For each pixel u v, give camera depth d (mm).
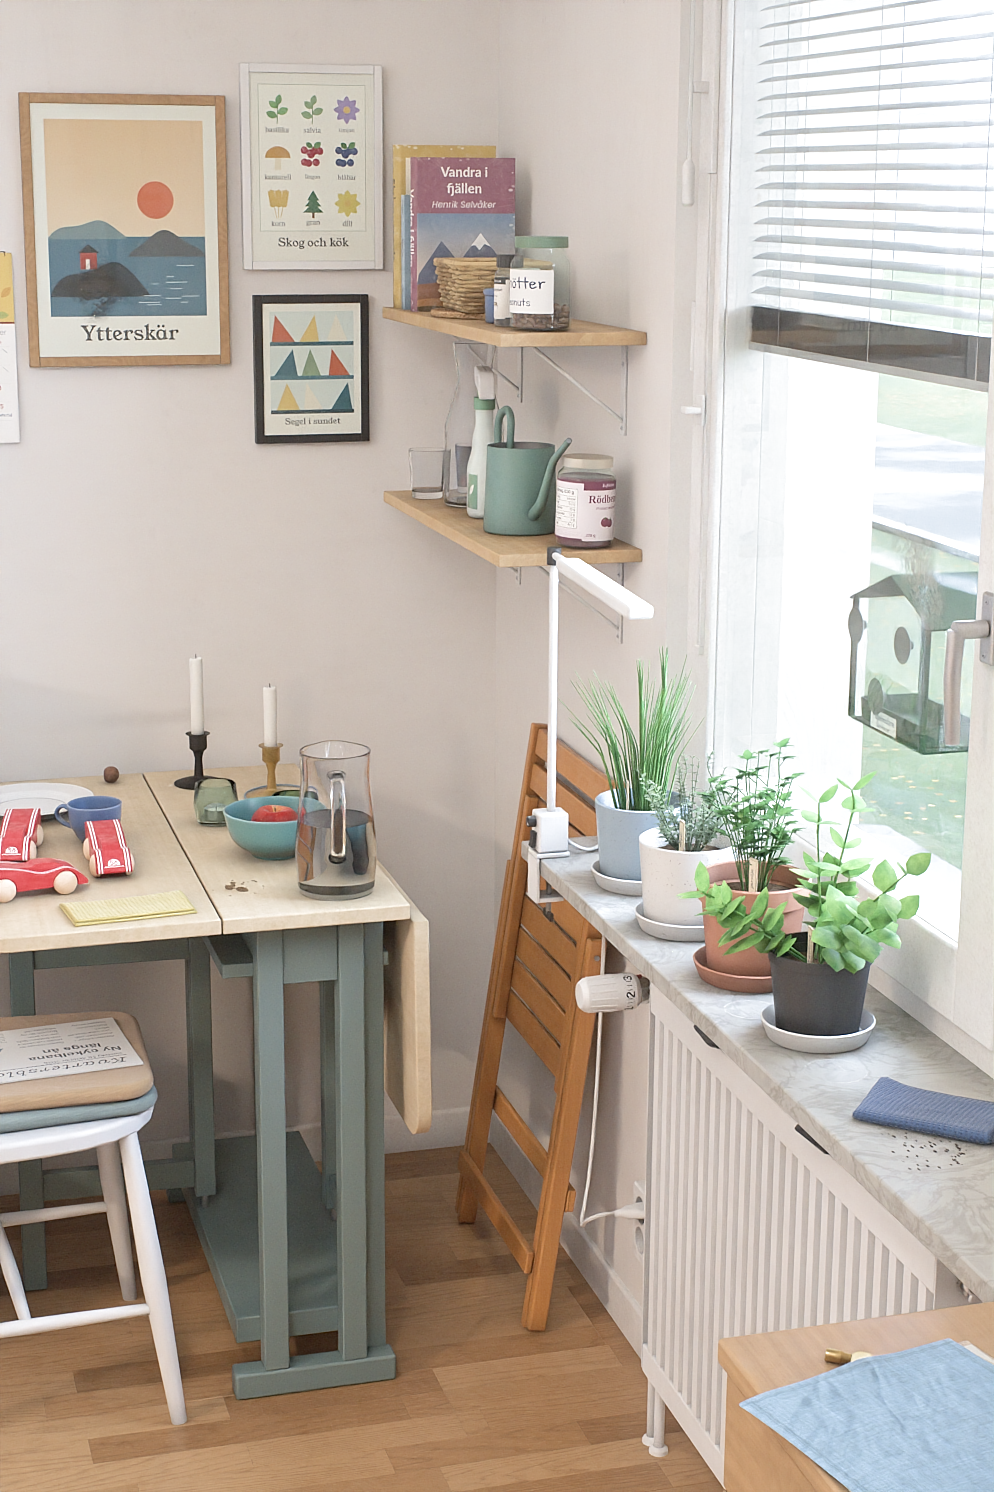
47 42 3579
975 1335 1859
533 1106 3950
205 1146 3647
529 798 3712
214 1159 3656
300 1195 3730
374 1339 3389
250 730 3921
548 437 3639
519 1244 3532
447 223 3607
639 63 3137
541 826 3137
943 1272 2233
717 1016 2557
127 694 3849
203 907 3140
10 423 3688
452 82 3764
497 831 4069
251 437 3807
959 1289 2243
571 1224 3746
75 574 3780
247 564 3854
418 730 4004
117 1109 3162
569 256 3482
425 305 3627
